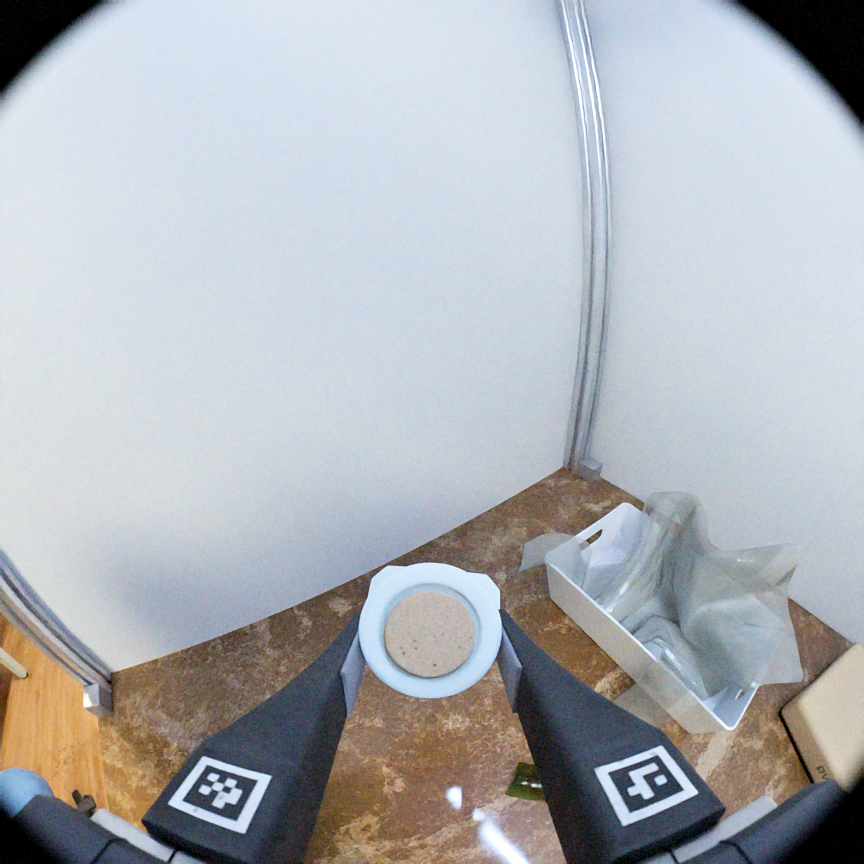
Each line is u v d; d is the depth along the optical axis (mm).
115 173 121
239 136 158
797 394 226
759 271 220
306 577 361
